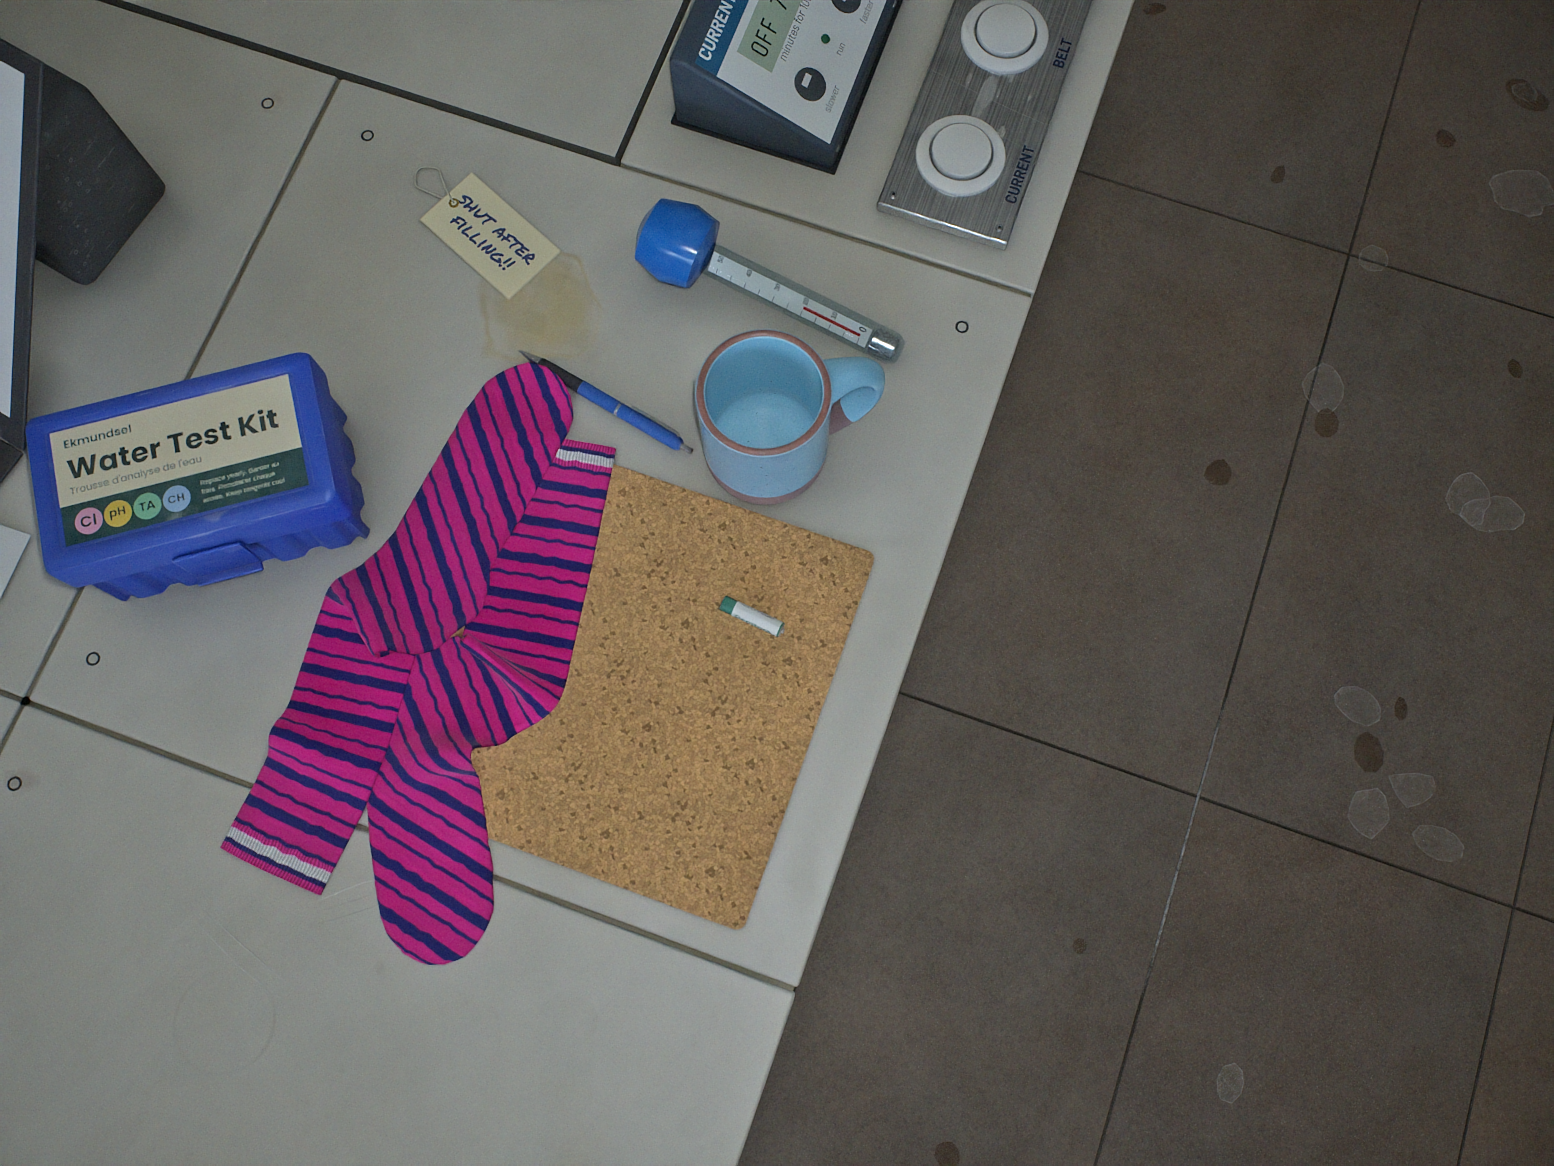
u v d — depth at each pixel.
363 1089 0.822
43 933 0.847
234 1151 0.814
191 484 0.828
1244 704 1.302
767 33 0.947
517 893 0.851
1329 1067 1.217
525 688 0.861
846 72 0.969
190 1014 0.834
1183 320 1.405
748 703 0.879
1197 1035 1.225
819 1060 1.222
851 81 0.970
